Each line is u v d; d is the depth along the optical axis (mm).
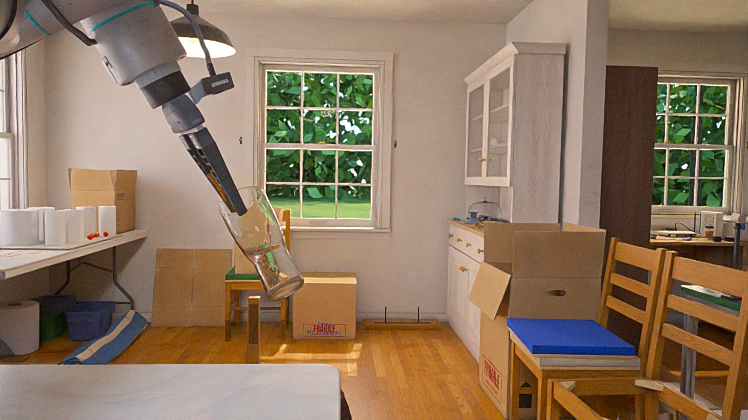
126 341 3593
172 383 691
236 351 3623
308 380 710
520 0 3778
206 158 748
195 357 3488
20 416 590
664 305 2056
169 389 672
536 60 3140
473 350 3607
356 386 3055
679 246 4503
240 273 3843
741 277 1725
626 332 3093
